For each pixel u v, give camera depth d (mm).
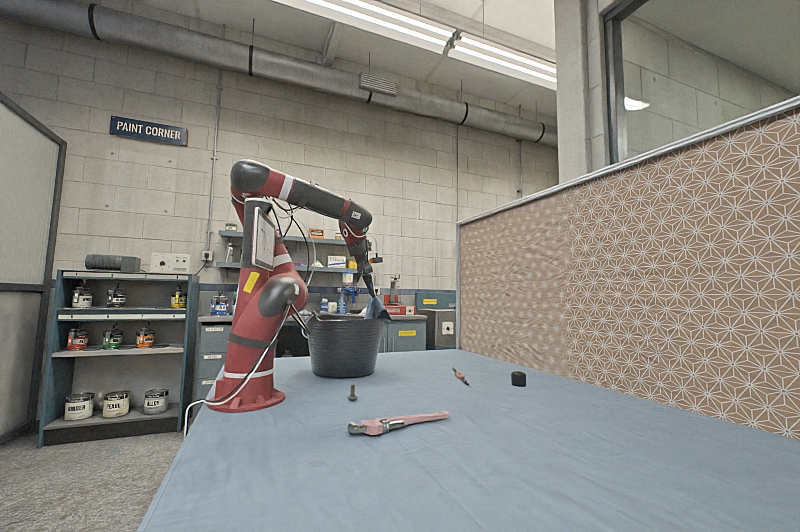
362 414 915
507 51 2992
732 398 903
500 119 4148
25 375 2512
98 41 2964
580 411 968
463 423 861
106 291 2828
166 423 2649
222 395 966
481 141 4424
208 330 2582
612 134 1417
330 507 509
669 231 1064
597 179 1304
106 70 2969
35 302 2578
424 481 585
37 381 2609
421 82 4158
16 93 2732
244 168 1069
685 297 1014
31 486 1884
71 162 2825
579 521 485
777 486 587
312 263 3490
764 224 863
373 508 508
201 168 3182
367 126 3843
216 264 2965
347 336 1294
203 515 486
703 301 973
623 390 1170
